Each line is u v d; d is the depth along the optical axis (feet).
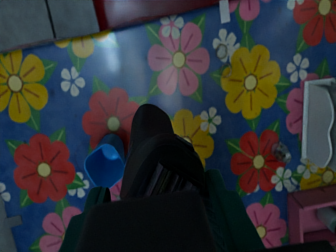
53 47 1.938
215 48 2.010
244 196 2.260
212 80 2.054
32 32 4.228
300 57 2.064
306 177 2.260
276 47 2.037
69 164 2.111
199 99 2.076
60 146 2.079
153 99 2.054
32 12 4.174
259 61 2.049
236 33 1.999
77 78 1.989
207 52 2.011
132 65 1.995
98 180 1.860
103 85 2.010
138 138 0.670
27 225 2.186
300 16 2.005
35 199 2.148
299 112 2.147
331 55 2.076
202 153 2.163
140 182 0.483
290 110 2.140
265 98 2.108
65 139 2.071
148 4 2.830
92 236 0.226
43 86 1.986
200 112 2.097
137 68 2.002
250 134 2.157
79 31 4.266
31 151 2.073
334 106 1.868
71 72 1.979
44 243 2.225
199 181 0.489
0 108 1.997
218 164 2.190
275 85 2.093
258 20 1.991
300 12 2.000
